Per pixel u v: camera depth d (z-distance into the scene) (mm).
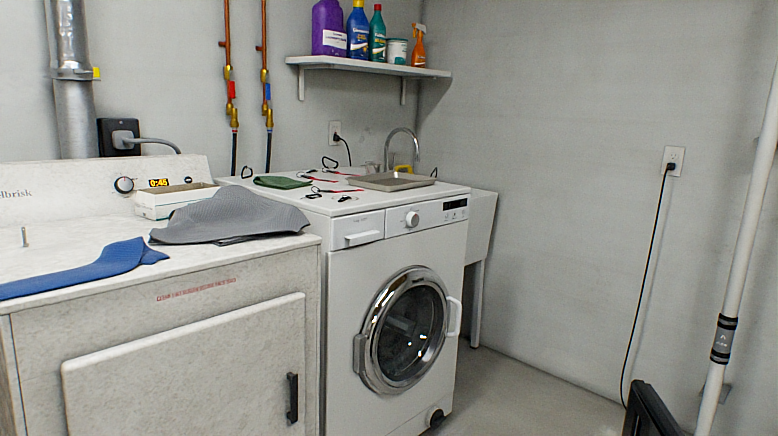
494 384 2297
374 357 1524
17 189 1286
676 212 1928
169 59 1734
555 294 2333
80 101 1454
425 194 1635
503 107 2384
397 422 1769
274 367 1216
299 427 1320
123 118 1627
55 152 1538
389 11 2460
